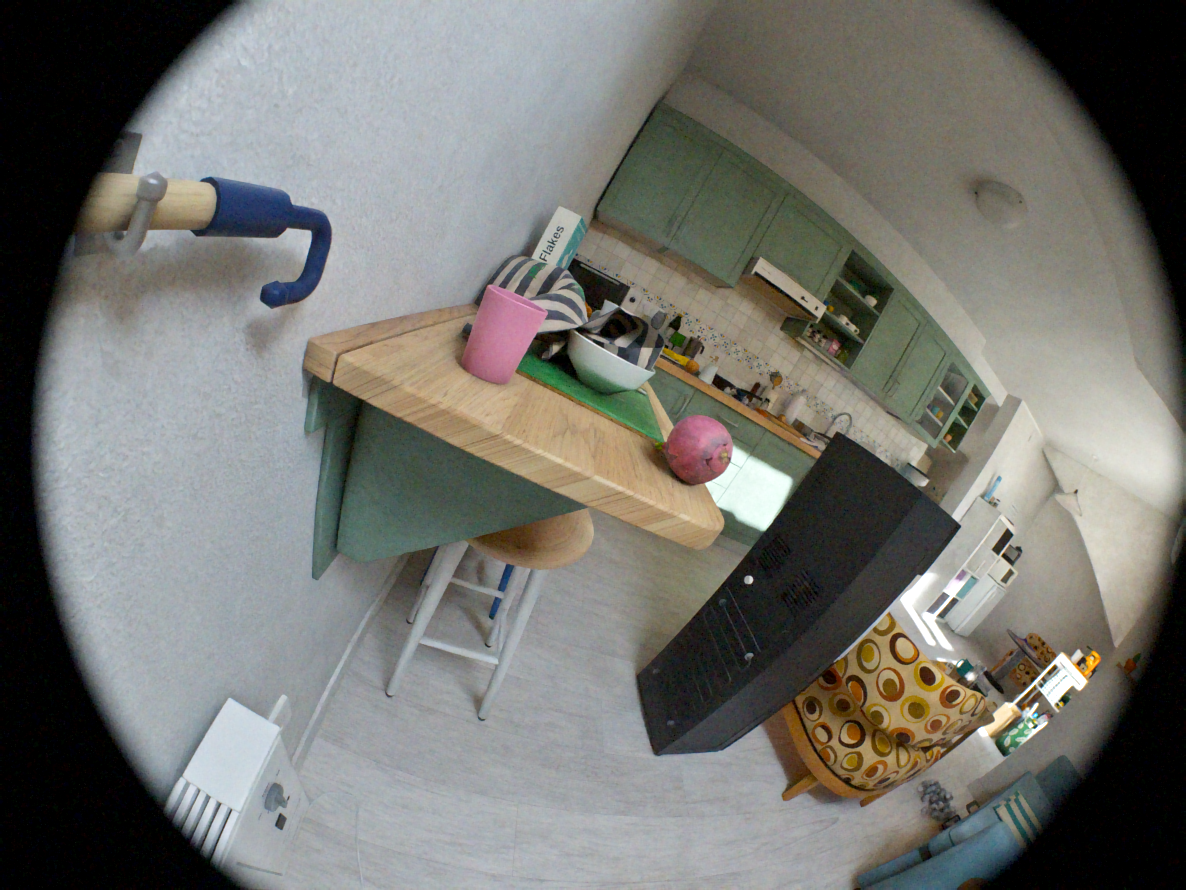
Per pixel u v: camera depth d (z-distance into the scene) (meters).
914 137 1.245
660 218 1.904
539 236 0.988
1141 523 1.569
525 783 0.733
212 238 0.118
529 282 0.641
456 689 0.887
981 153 0.998
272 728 0.218
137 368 0.100
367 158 0.206
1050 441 2.902
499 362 0.365
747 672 0.832
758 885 0.608
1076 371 1.634
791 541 0.897
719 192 1.851
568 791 0.758
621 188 1.830
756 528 2.404
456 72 0.225
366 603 0.824
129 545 0.112
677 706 0.968
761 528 2.407
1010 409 2.941
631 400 0.599
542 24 0.273
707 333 2.477
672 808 0.806
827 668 0.876
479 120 0.318
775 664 0.789
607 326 0.640
